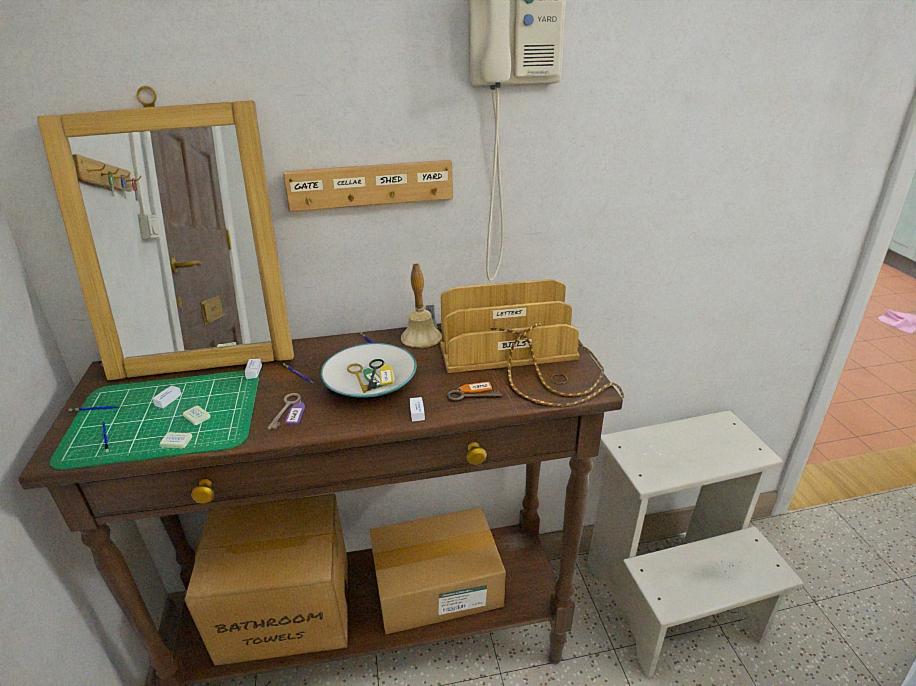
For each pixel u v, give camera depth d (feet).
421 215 3.614
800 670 4.481
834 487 6.194
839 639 4.691
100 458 2.790
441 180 3.469
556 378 3.344
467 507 5.011
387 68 3.150
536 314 3.482
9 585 2.805
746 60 3.502
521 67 3.180
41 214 3.169
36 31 2.737
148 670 4.260
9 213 3.130
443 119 3.346
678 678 4.475
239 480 3.002
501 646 4.758
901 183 4.120
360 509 4.780
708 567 4.413
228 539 3.958
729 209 4.016
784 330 4.694
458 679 4.521
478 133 3.425
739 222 4.086
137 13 2.790
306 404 3.169
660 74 3.449
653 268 4.142
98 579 3.716
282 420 3.049
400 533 4.439
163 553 4.618
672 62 3.426
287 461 2.999
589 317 4.249
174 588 4.842
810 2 3.390
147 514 3.021
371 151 3.359
